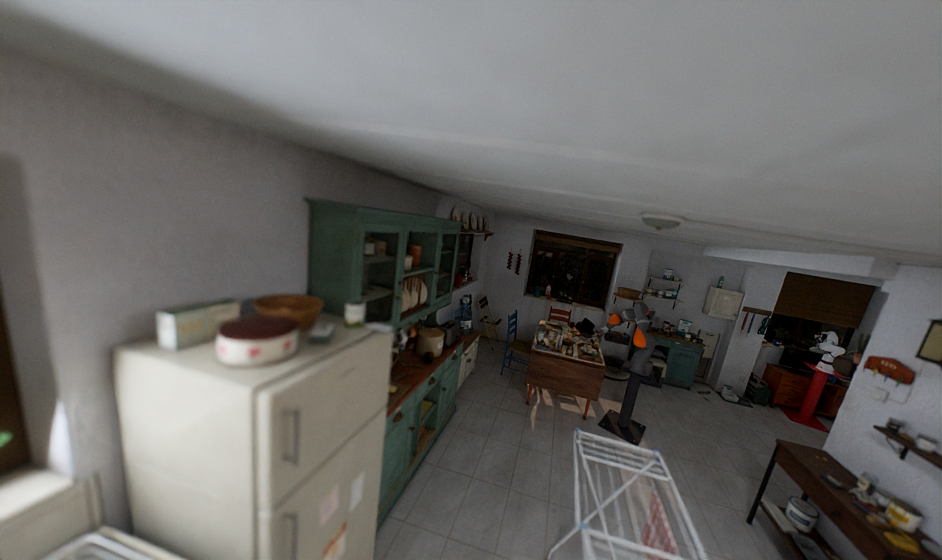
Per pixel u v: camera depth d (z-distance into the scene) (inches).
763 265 173.21
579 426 130.63
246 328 36.59
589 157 29.49
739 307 181.20
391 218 67.81
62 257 31.10
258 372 34.92
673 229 99.16
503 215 198.29
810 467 79.39
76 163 30.82
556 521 85.50
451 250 113.04
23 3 17.88
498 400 139.83
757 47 11.44
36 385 33.22
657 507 53.74
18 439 34.50
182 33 18.27
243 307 50.27
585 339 157.36
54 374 32.29
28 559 32.52
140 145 35.01
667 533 48.63
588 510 90.69
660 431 136.96
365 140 40.65
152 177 36.53
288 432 34.65
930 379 68.22
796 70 12.35
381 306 80.68
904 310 75.92
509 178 52.06
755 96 14.72
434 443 106.96
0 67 25.94
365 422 50.40
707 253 173.00
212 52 20.31
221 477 34.98
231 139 43.88
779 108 15.43
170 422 35.15
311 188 58.65
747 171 26.39
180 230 40.12
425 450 99.75
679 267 190.72
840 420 86.22
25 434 34.92
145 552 35.74
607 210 76.16
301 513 39.43
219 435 33.86
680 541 85.76
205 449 34.72
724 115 17.12
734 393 188.09
